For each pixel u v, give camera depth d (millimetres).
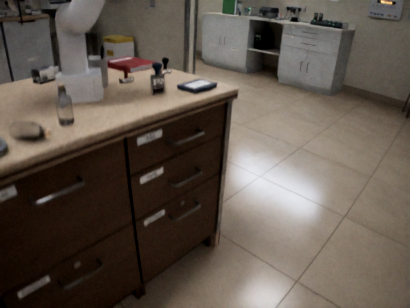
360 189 1869
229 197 1757
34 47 3380
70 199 708
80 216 750
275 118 2900
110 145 745
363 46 3585
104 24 4103
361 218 1610
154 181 921
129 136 782
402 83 3410
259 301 1140
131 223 913
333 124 2854
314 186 1886
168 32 3276
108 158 755
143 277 1064
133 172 840
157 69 877
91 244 813
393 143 2540
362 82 3759
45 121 716
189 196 1093
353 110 3282
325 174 2021
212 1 4952
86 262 821
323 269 1288
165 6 3165
